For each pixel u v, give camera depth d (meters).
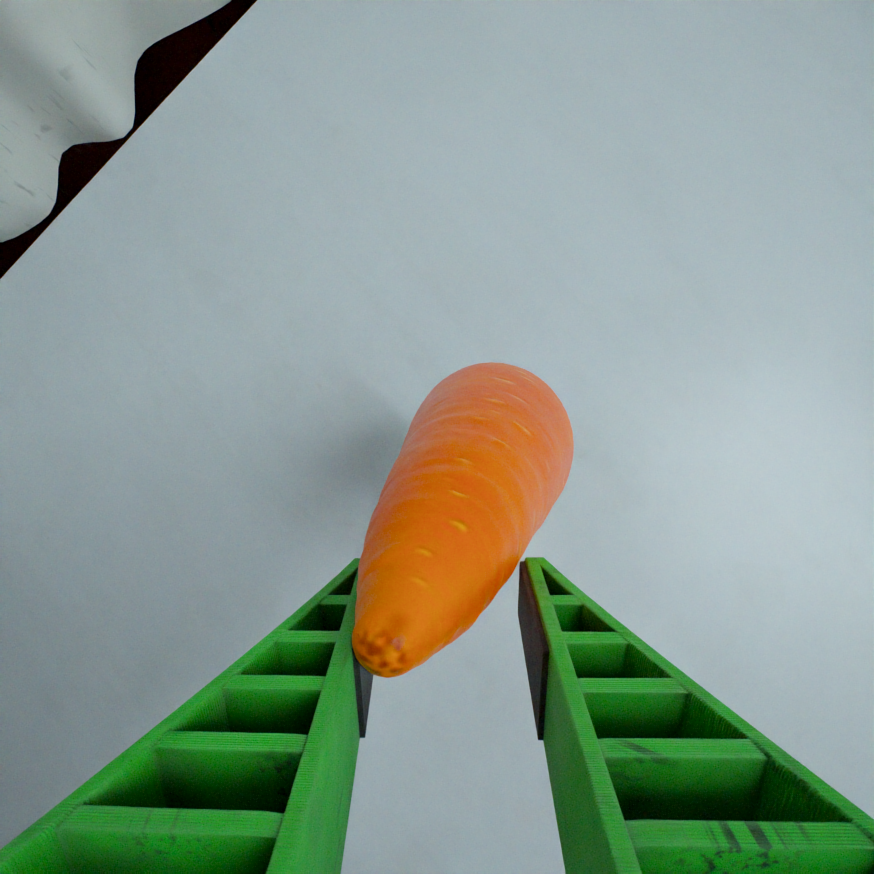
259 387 0.328
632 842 0.061
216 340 0.335
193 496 0.327
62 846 0.065
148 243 0.347
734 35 0.314
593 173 0.316
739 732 0.075
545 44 0.327
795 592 0.282
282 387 0.327
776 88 0.308
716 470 0.292
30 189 0.340
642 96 0.317
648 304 0.305
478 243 0.320
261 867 0.065
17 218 0.347
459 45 0.334
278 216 0.338
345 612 0.106
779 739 0.276
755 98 0.309
